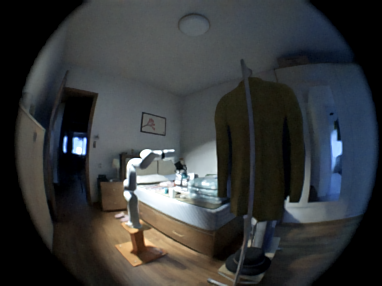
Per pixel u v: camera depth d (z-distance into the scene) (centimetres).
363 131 67.0
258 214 57.7
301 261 54.9
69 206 139.9
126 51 170.2
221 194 75.1
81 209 149.3
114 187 187.0
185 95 359.3
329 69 98.6
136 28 125.6
